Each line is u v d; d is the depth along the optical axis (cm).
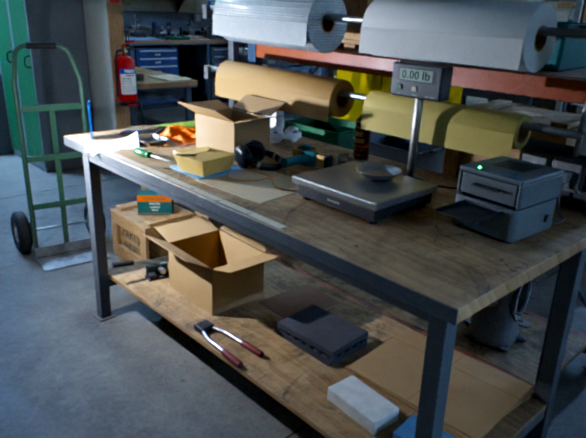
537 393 209.4
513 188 159.1
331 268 162.1
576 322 306.3
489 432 192.7
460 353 228.8
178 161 215.2
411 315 276.5
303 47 238.0
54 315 291.5
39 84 487.0
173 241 271.6
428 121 203.2
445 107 199.9
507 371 238.5
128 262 275.7
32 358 257.7
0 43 520.2
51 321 286.3
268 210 181.6
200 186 201.5
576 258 188.7
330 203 183.3
